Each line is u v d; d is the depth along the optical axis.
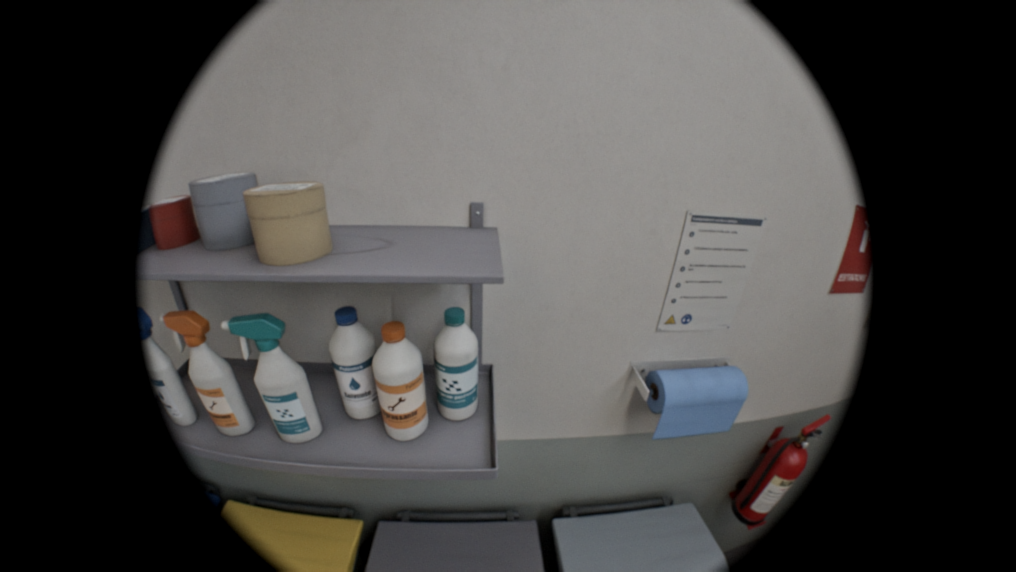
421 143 0.564
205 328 0.483
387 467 0.543
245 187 0.472
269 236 0.405
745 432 0.976
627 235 0.660
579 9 0.485
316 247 0.445
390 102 0.532
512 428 0.880
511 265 0.673
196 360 0.489
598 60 0.521
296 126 0.535
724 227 0.659
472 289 0.678
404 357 0.535
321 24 0.469
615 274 0.696
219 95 0.496
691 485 1.086
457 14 0.481
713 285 0.719
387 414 0.568
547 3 0.480
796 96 0.548
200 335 0.476
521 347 0.764
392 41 0.491
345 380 0.587
